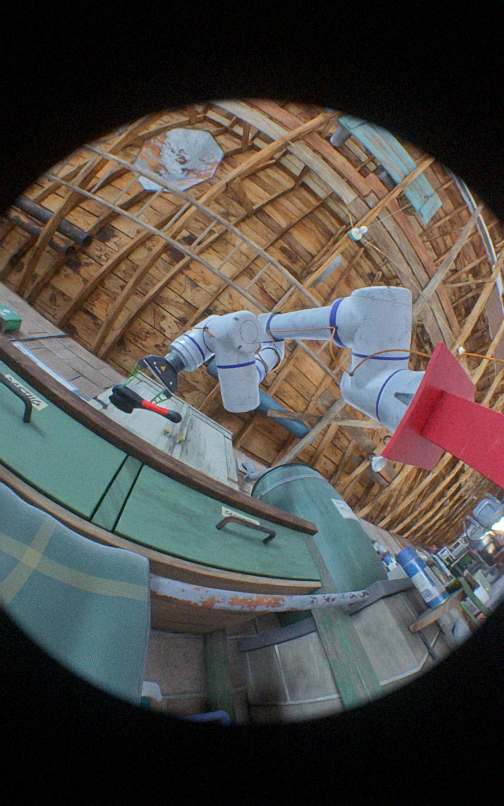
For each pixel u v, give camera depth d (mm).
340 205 2434
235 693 290
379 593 322
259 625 591
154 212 1643
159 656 314
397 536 3839
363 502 3375
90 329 1624
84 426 287
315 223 2509
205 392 2167
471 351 3486
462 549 3224
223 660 358
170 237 1231
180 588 133
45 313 1387
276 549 368
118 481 260
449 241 2099
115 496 236
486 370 3606
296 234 2394
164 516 268
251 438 2434
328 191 2290
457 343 2100
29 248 1117
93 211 1345
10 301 907
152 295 1750
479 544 1708
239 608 151
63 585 70
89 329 1620
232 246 2075
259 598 169
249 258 2049
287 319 722
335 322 483
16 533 70
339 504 804
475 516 2179
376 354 371
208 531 302
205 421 1391
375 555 582
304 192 2373
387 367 401
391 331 364
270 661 354
